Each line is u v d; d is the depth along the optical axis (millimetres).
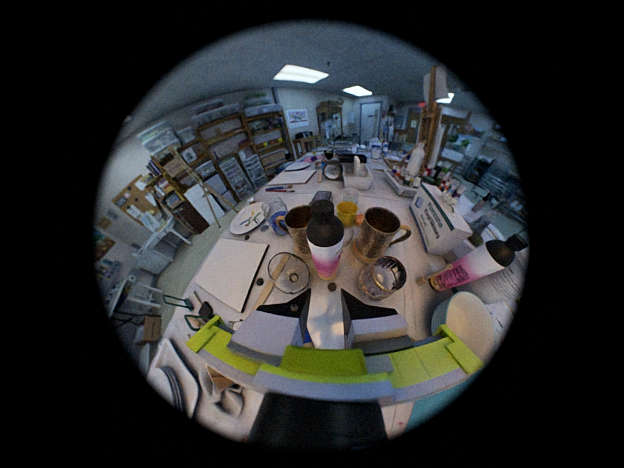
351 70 888
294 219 285
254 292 264
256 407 82
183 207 1418
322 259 159
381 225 252
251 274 289
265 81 992
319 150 1277
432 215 225
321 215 108
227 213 2094
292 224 287
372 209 224
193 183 1403
